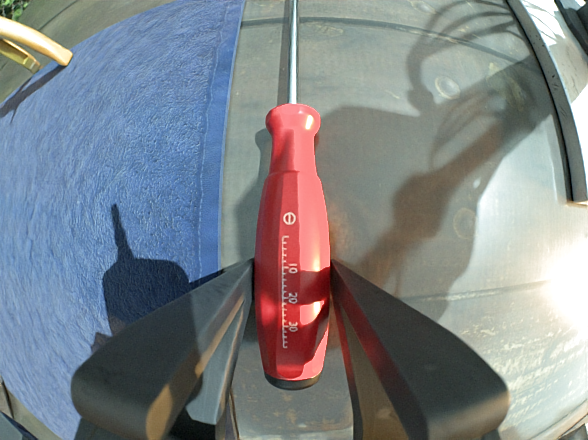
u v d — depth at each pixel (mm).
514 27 104
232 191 111
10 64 140
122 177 111
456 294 104
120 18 121
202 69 110
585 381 90
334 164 109
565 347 96
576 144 88
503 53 105
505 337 101
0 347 121
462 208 105
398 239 107
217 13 111
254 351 109
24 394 118
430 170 107
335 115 110
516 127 104
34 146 118
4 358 121
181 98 110
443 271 105
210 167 108
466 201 105
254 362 109
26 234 116
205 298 65
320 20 111
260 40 113
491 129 105
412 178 107
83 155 113
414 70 108
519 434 95
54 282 113
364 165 108
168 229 108
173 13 113
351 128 109
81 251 112
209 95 109
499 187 104
